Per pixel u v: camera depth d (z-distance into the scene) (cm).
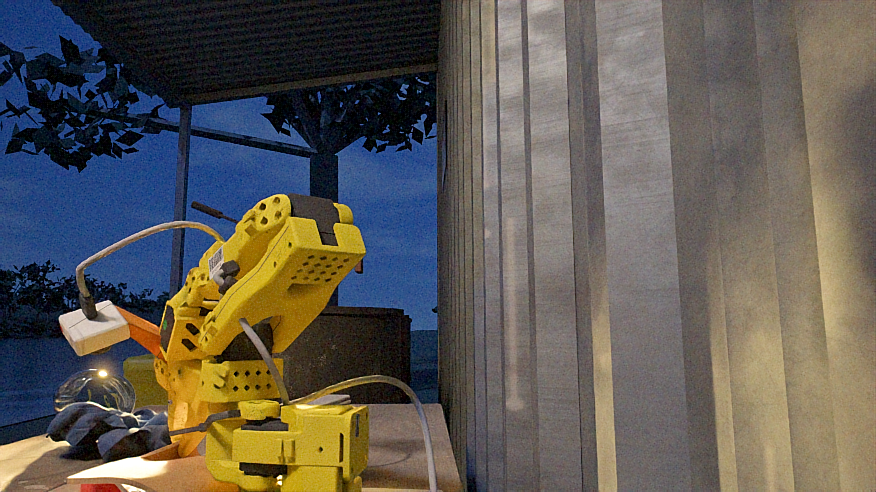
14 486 52.4
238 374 41.2
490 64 90.9
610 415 29.4
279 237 35.4
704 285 25.6
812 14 14.2
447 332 217.3
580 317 45.6
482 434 101.6
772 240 20.3
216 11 268.6
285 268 35.0
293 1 269.9
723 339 23.9
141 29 274.3
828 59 13.6
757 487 21.6
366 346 137.7
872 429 12.3
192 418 48.2
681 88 27.8
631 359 28.8
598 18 31.7
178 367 46.9
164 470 41.9
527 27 52.1
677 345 27.8
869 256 12.4
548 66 50.5
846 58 13.0
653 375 28.2
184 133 339.3
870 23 12.3
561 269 47.8
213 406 42.0
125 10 258.7
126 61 298.6
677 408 27.5
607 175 30.4
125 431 62.0
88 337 41.6
